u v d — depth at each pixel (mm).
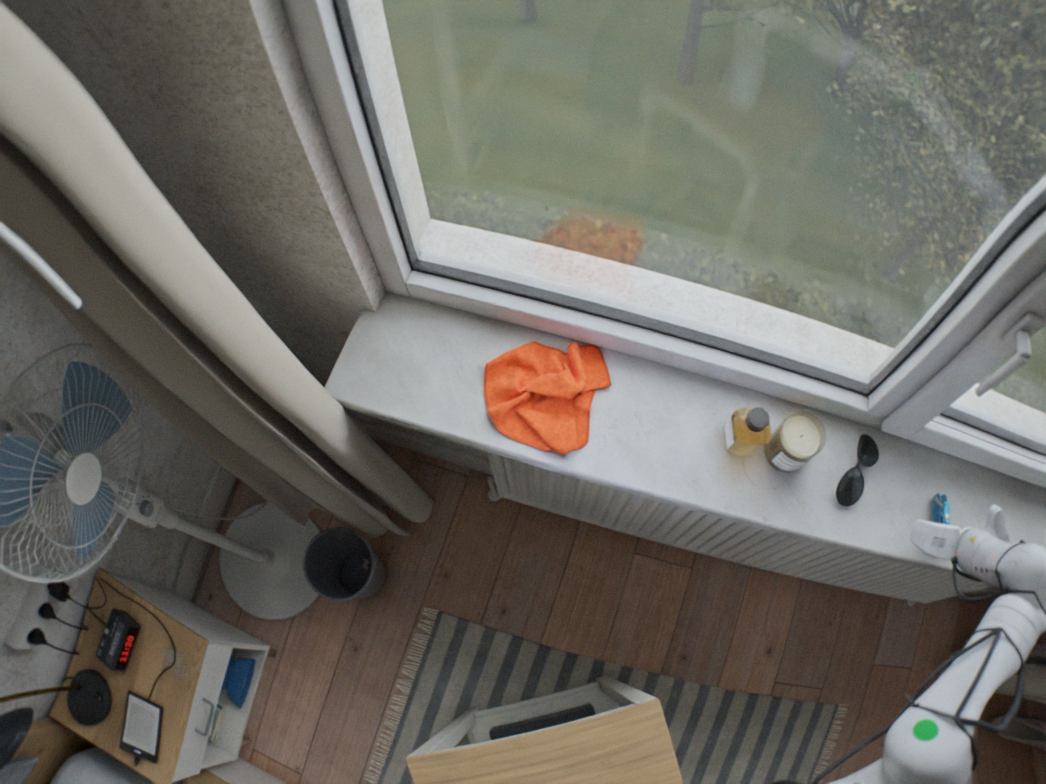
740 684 1553
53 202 356
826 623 1606
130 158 407
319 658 1618
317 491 1258
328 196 797
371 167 791
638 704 840
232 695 1393
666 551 1726
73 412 756
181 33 515
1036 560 539
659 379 1013
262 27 507
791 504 920
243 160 747
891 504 908
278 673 1595
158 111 666
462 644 1631
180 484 1557
